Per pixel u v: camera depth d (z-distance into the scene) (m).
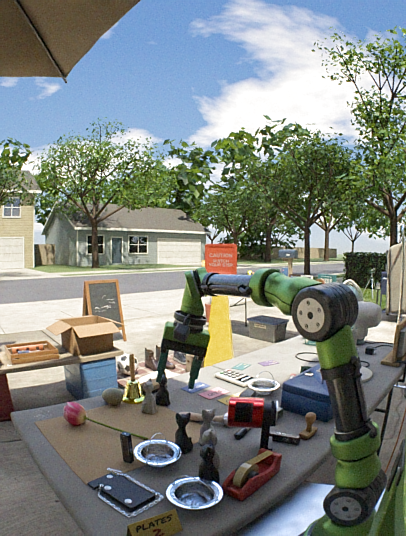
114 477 0.631
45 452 0.690
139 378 3.156
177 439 0.777
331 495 0.377
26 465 1.486
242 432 0.855
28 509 1.114
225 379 1.279
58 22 0.939
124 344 4.354
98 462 0.692
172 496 0.550
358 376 0.392
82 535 1.025
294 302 0.448
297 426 0.896
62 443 0.753
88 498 0.539
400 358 1.358
